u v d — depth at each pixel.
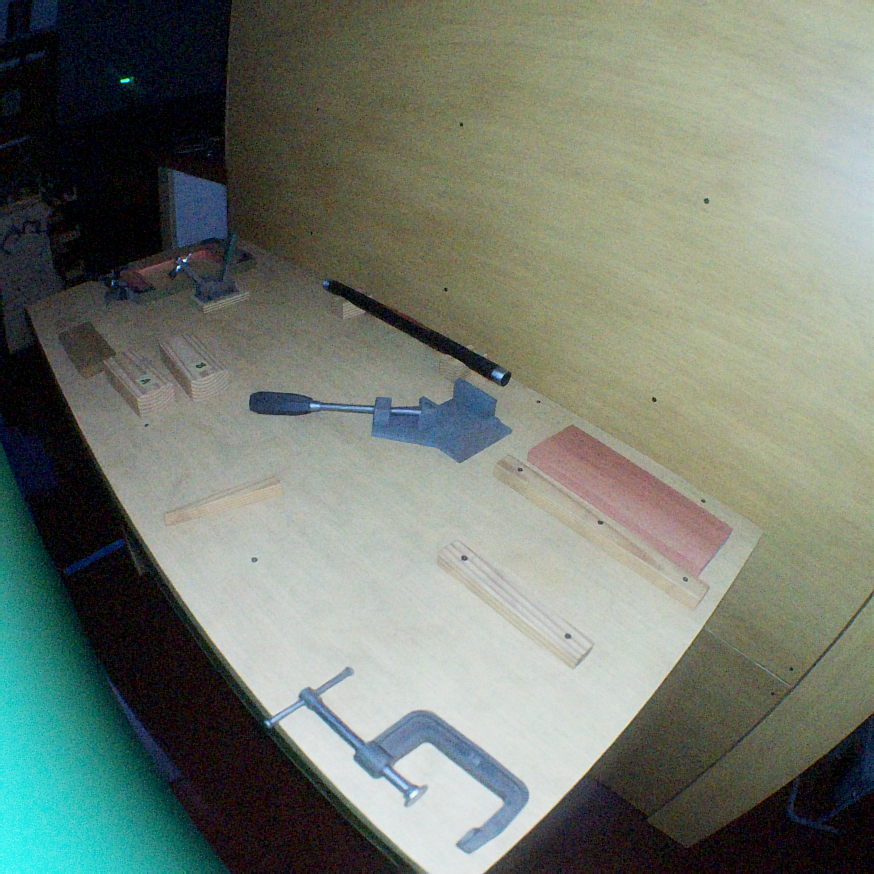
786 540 0.705
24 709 0.175
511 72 0.717
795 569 0.706
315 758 0.447
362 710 0.492
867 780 0.932
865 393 0.553
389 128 0.930
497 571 0.613
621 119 0.643
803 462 0.650
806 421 0.629
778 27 0.430
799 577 0.704
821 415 0.610
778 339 0.620
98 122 4.563
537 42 0.664
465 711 0.501
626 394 0.823
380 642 0.555
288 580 0.603
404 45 0.820
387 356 0.988
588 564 0.659
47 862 0.094
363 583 0.612
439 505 0.717
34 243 2.198
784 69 0.456
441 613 0.590
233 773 1.191
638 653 0.562
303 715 0.480
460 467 0.777
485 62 0.737
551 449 0.793
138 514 0.648
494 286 0.921
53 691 0.258
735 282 0.634
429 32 0.774
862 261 0.497
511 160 0.793
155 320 1.047
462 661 0.545
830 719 0.703
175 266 1.278
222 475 0.721
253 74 1.140
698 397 0.738
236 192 1.388
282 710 0.464
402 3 0.776
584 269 0.789
